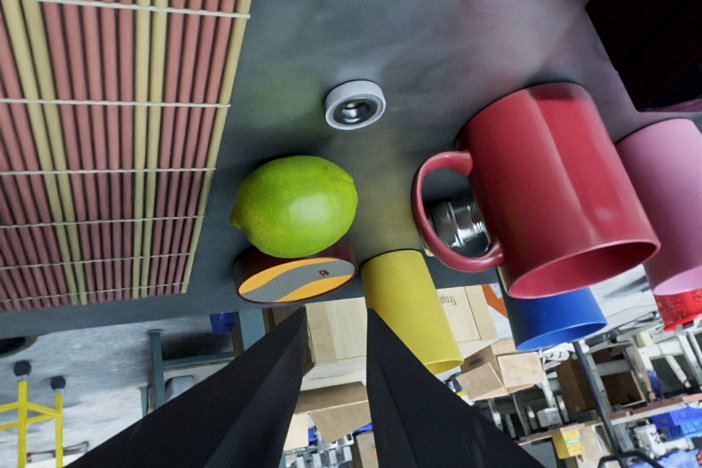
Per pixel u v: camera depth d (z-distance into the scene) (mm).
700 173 385
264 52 262
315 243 321
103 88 261
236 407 109
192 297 513
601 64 329
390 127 338
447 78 308
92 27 226
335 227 321
